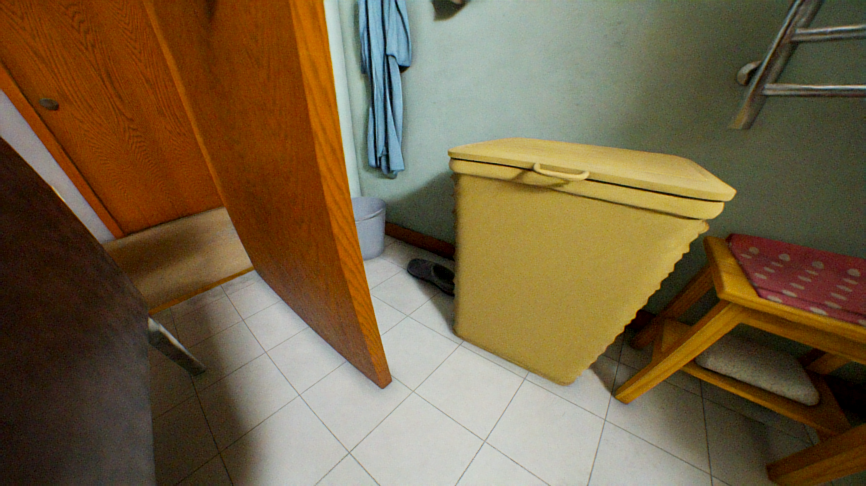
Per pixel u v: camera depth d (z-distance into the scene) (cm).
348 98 105.8
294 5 18.0
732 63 36.3
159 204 151.0
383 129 95.4
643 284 34.3
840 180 33.8
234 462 41.8
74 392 18.1
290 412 52.0
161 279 98.7
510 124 69.5
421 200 107.5
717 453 39.6
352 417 51.6
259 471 40.8
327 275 40.2
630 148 53.4
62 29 92.8
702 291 46.8
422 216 111.6
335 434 48.0
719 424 44.1
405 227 122.4
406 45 74.3
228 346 68.4
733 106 38.8
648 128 49.3
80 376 19.7
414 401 55.3
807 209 37.8
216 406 51.9
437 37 68.9
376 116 91.4
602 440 44.5
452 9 62.0
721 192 23.6
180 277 100.3
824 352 36.4
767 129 37.2
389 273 103.4
